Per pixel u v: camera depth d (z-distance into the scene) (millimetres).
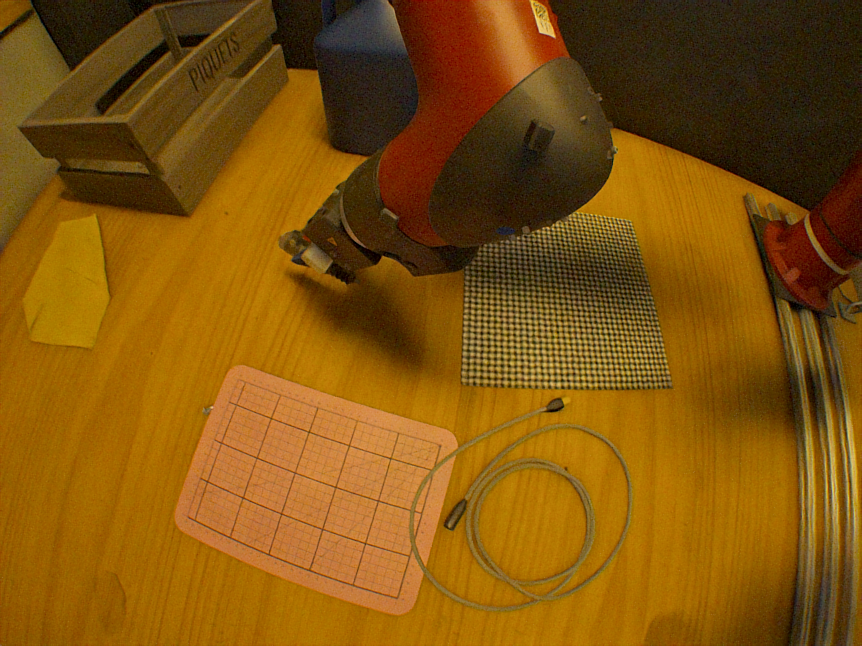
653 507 388
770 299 534
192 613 304
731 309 517
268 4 514
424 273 290
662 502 390
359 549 355
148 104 365
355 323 466
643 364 466
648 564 358
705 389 456
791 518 375
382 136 541
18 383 385
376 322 469
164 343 436
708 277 539
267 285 481
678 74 531
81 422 378
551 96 140
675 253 553
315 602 328
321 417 413
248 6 477
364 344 456
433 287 494
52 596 275
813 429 434
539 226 189
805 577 321
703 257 556
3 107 394
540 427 426
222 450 386
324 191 554
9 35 341
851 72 362
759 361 480
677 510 386
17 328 420
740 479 402
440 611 333
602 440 422
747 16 386
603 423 431
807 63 398
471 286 497
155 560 324
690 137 639
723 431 431
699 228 585
